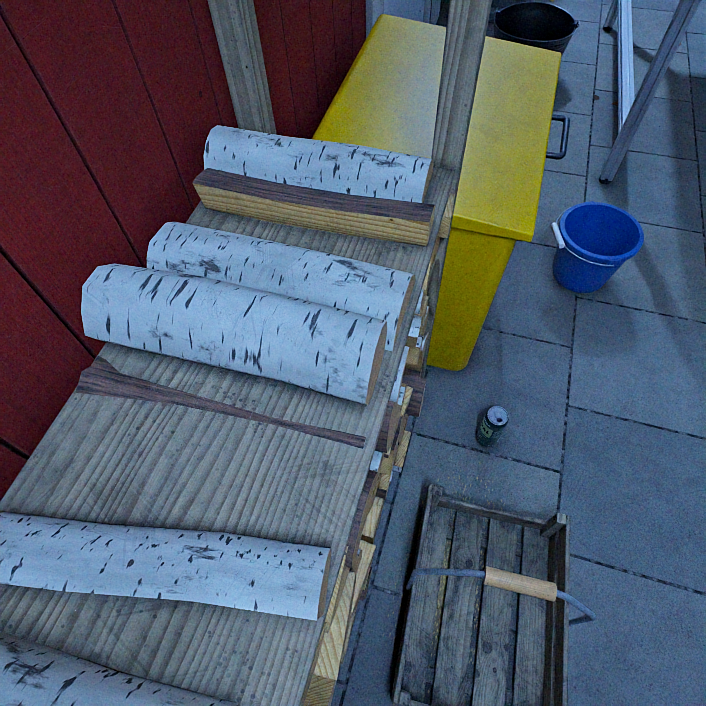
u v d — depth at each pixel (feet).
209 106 2.608
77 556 1.413
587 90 7.308
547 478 4.297
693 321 5.120
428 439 4.514
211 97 2.607
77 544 1.448
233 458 1.721
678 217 5.899
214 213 2.368
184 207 2.600
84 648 1.431
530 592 2.625
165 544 1.455
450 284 3.794
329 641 1.838
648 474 4.292
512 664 3.591
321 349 1.635
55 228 1.835
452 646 3.585
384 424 1.829
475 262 3.518
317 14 3.676
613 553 3.964
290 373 1.693
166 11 2.136
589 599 3.797
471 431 4.543
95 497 1.662
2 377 1.763
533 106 3.798
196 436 1.768
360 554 2.382
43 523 1.529
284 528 1.592
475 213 3.177
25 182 1.673
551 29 7.317
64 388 2.067
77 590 1.358
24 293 1.770
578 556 3.966
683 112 6.966
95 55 1.830
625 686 3.504
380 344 1.714
